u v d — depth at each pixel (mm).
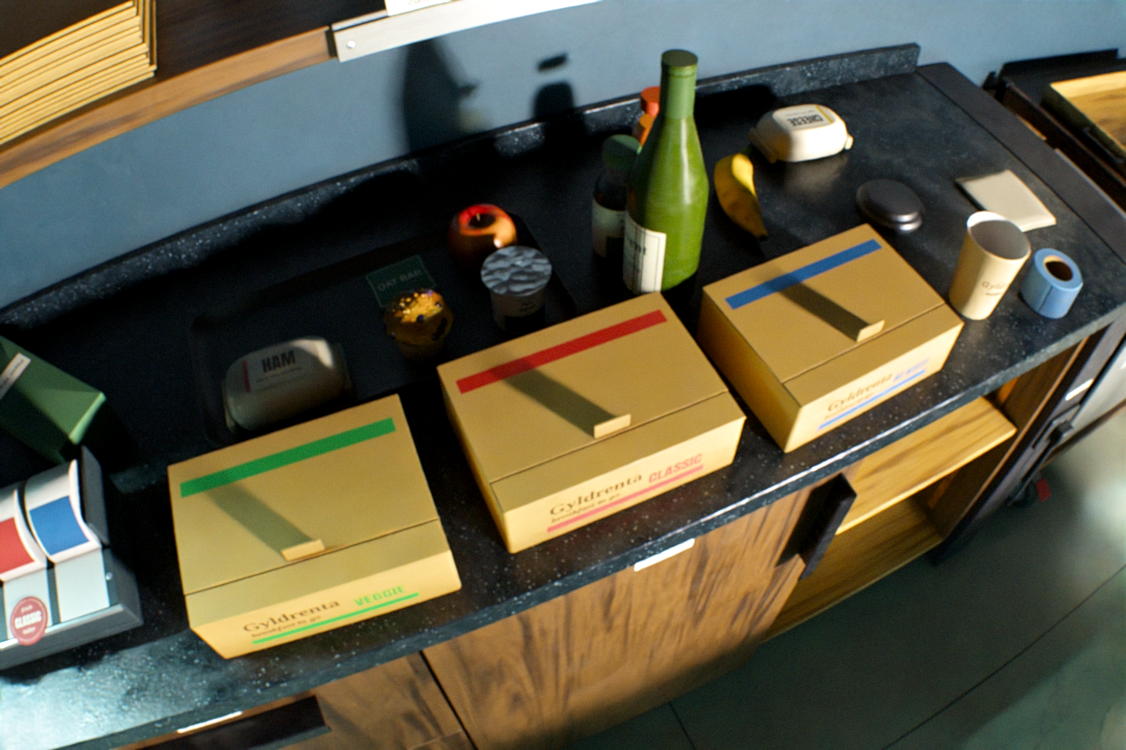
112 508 670
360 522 627
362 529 623
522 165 1014
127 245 858
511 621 754
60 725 567
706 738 1416
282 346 768
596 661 974
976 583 1587
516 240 920
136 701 591
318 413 775
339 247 927
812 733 1411
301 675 619
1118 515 1664
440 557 614
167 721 587
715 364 816
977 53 1242
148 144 779
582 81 984
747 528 839
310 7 563
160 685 603
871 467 1192
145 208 836
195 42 543
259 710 687
